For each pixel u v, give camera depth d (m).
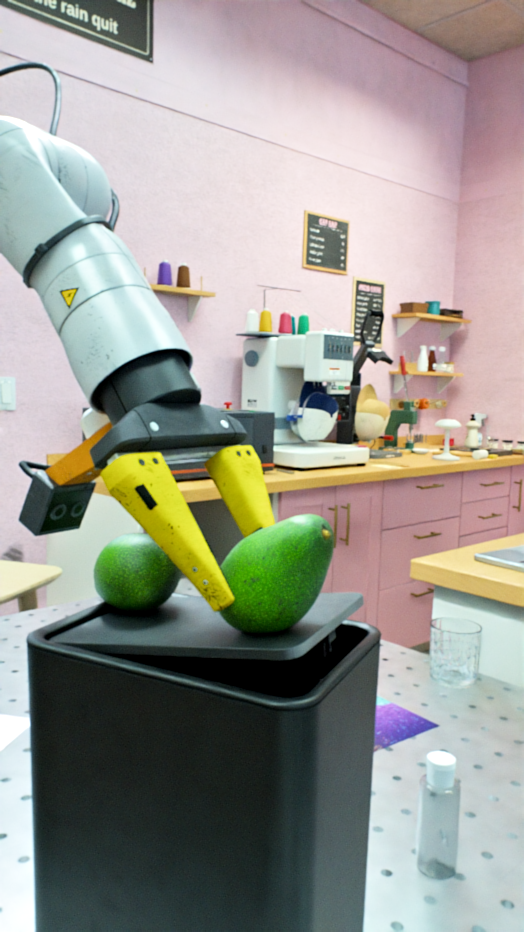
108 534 2.475
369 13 3.678
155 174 2.951
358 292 3.832
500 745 1.041
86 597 2.601
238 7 3.140
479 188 4.254
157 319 0.480
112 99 2.794
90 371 0.470
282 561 0.419
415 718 1.113
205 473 2.601
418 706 1.156
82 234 0.489
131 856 0.461
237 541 2.899
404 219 4.038
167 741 0.437
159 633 0.476
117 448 0.428
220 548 2.976
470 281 4.332
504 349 4.203
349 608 0.488
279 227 3.427
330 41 3.517
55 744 0.480
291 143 3.416
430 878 0.760
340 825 0.463
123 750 0.454
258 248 3.354
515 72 4.071
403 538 3.284
